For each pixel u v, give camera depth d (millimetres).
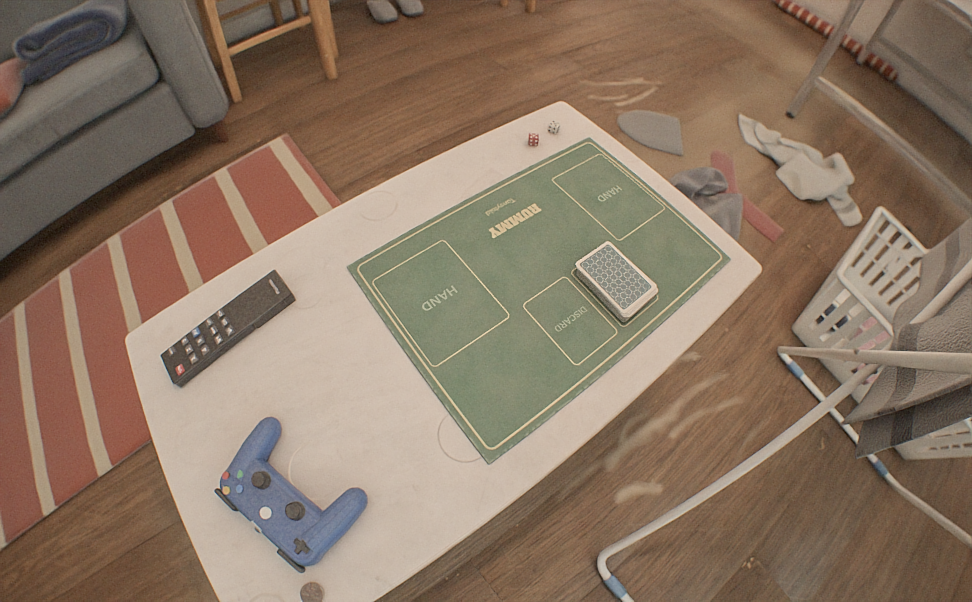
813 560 703
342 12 1761
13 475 710
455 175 626
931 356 262
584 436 443
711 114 1423
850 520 738
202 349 456
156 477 765
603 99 1421
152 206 1145
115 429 797
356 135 1290
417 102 1378
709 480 803
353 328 500
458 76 1463
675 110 1417
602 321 509
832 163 1268
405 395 462
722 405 885
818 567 694
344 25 1687
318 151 1253
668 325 511
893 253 895
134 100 961
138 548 685
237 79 1484
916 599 625
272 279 508
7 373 839
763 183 1251
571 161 645
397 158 1236
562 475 813
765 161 1309
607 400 464
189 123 1117
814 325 987
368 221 580
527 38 1629
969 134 1593
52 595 600
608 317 512
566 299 523
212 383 458
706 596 685
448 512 402
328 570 368
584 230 577
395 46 1577
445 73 1473
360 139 1280
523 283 532
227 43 1652
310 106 1372
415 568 374
